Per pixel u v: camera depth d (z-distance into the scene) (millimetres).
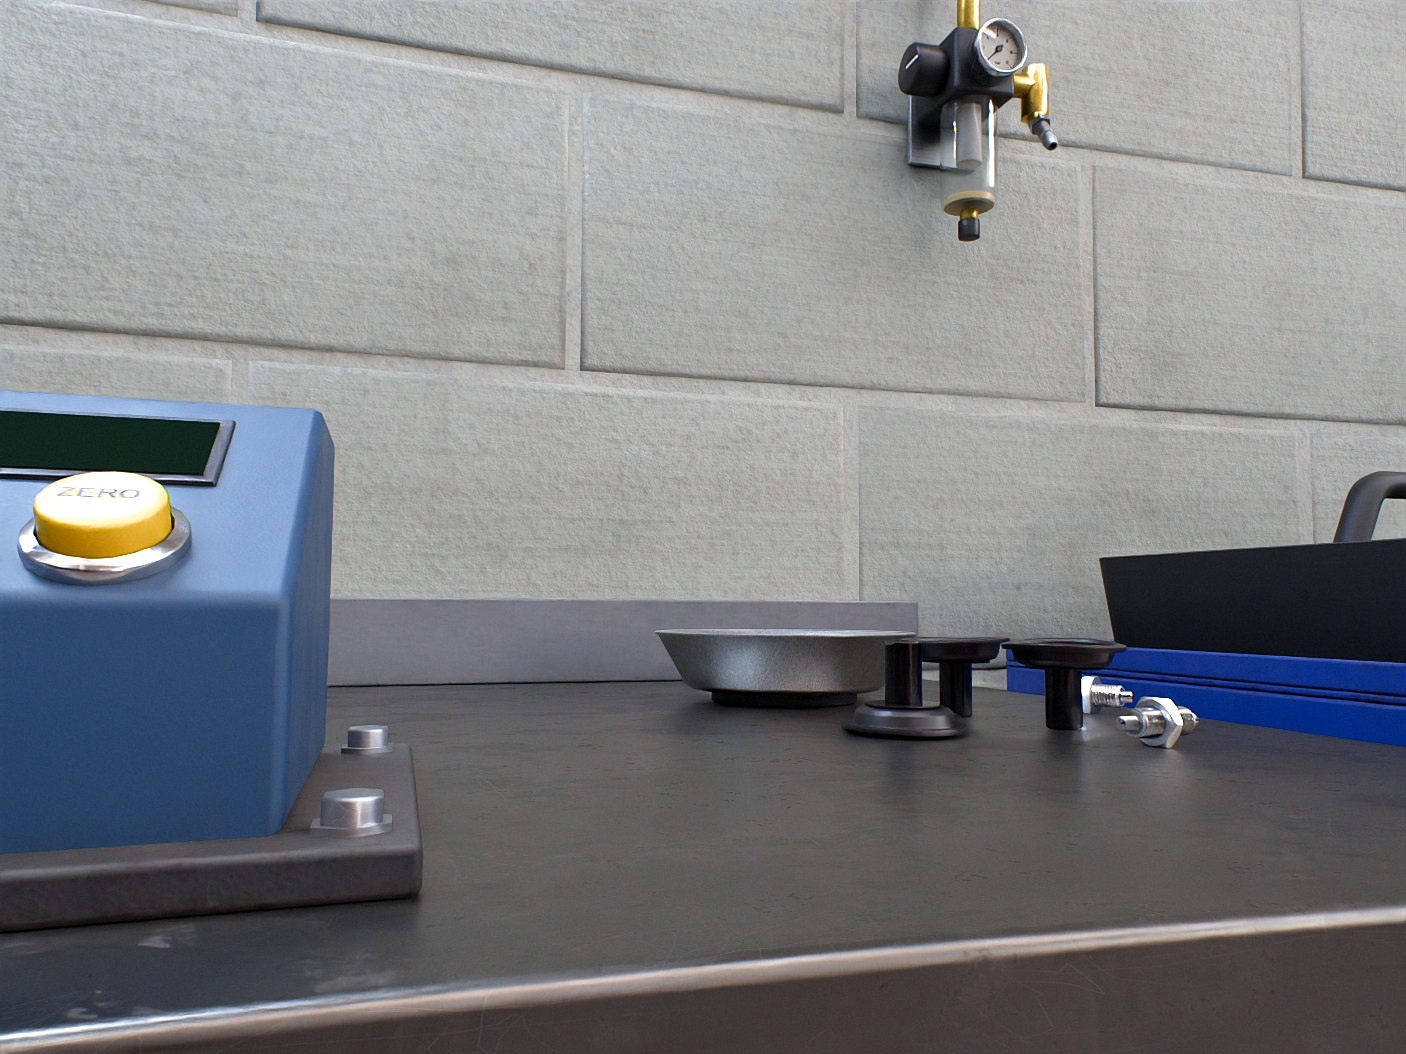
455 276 749
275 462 244
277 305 713
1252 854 232
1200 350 932
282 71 724
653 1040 154
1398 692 508
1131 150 925
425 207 746
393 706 560
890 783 319
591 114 786
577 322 774
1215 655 618
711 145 812
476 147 759
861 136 850
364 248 732
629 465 776
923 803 287
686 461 789
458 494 739
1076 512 885
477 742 411
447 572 733
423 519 731
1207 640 670
